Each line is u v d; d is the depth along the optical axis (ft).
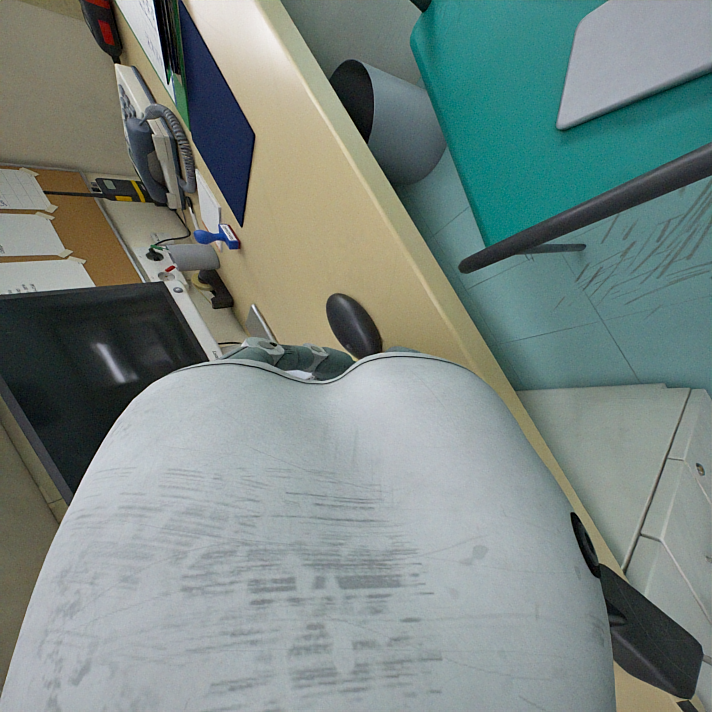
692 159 0.440
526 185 1.094
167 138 1.512
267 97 0.744
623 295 2.032
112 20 1.404
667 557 0.898
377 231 0.650
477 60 1.037
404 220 0.642
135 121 1.453
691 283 1.749
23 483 1.602
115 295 1.640
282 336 1.674
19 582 1.281
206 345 1.827
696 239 1.655
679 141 0.773
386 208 0.623
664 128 0.783
